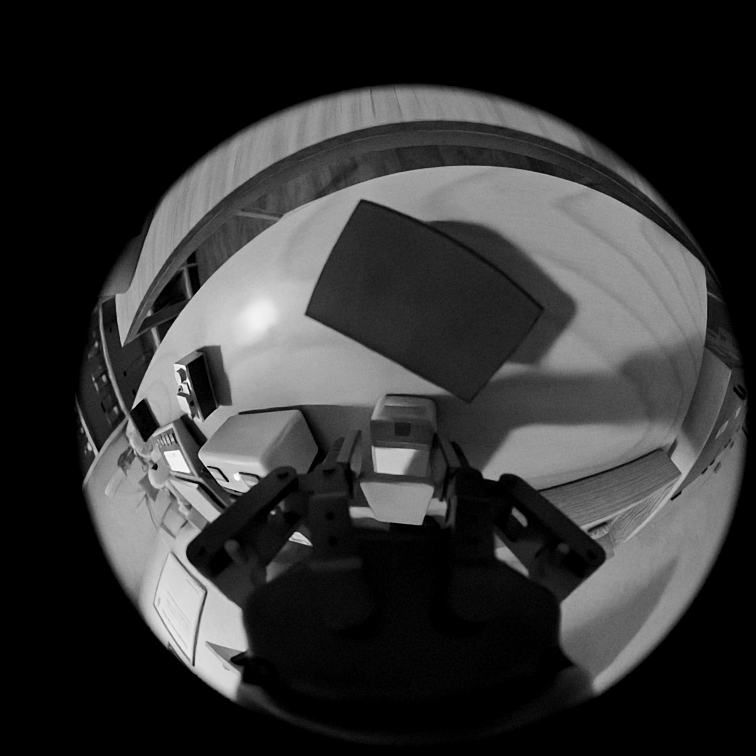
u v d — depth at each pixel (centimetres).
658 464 13.8
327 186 51.5
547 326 10.7
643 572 17.9
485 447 16.8
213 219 6.4
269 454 11.3
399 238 5.2
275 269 9.5
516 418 14.9
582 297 9.1
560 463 17.5
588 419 14.3
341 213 7.7
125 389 38.9
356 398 14.9
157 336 49.5
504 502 8.0
